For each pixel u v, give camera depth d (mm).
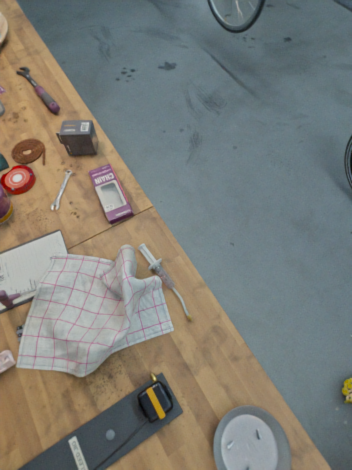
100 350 630
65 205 889
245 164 2103
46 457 604
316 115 2336
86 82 2504
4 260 803
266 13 3012
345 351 1539
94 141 950
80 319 722
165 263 806
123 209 858
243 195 1982
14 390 664
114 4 3079
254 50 2723
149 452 614
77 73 2559
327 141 2210
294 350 1540
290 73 2573
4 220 856
